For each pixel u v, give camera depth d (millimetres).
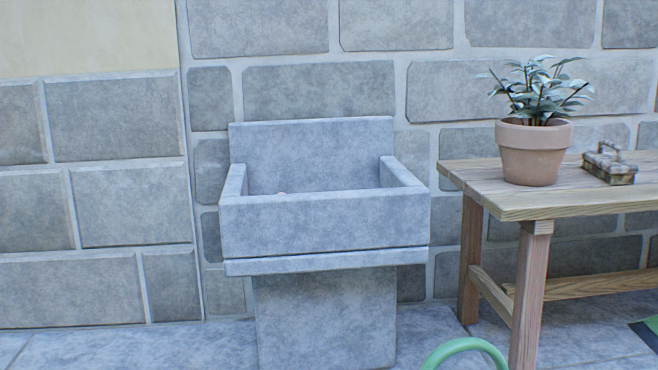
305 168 1321
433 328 1367
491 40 1326
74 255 1340
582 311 1412
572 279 1208
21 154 1255
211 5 1230
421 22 1292
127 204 1315
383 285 1138
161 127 1277
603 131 1418
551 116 1032
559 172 1157
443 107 1349
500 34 1323
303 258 1027
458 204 1430
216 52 1261
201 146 1311
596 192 1000
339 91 1314
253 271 1022
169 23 1225
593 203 943
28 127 1240
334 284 1125
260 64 1283
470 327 1364
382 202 1014
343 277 1123
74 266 1341
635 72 1382
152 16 1217
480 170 1195
